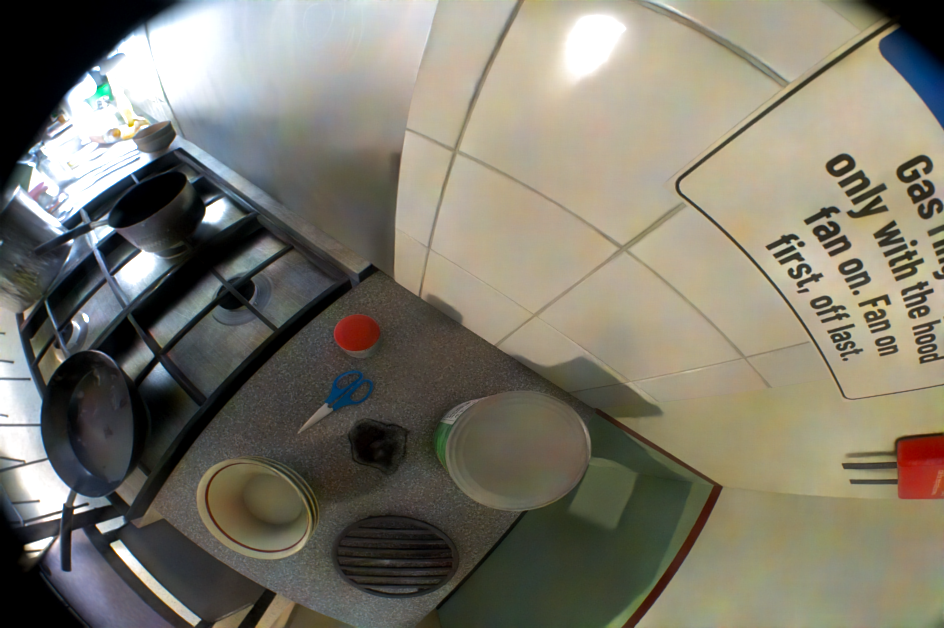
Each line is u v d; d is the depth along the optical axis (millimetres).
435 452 363
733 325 182
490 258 265
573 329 303
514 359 461
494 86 103
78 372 138
